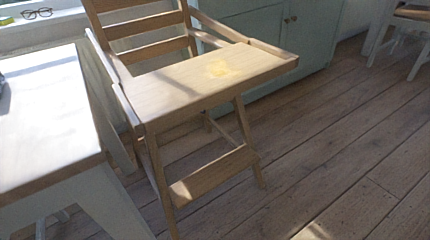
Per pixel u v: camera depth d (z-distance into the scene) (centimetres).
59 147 39.9
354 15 224.2
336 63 210.4
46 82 61.0
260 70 50.7
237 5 116.6
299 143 134.8
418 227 92.5
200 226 100.4
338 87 178.5
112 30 77.9
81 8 113.3
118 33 79.2
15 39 102.6
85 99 52.3
